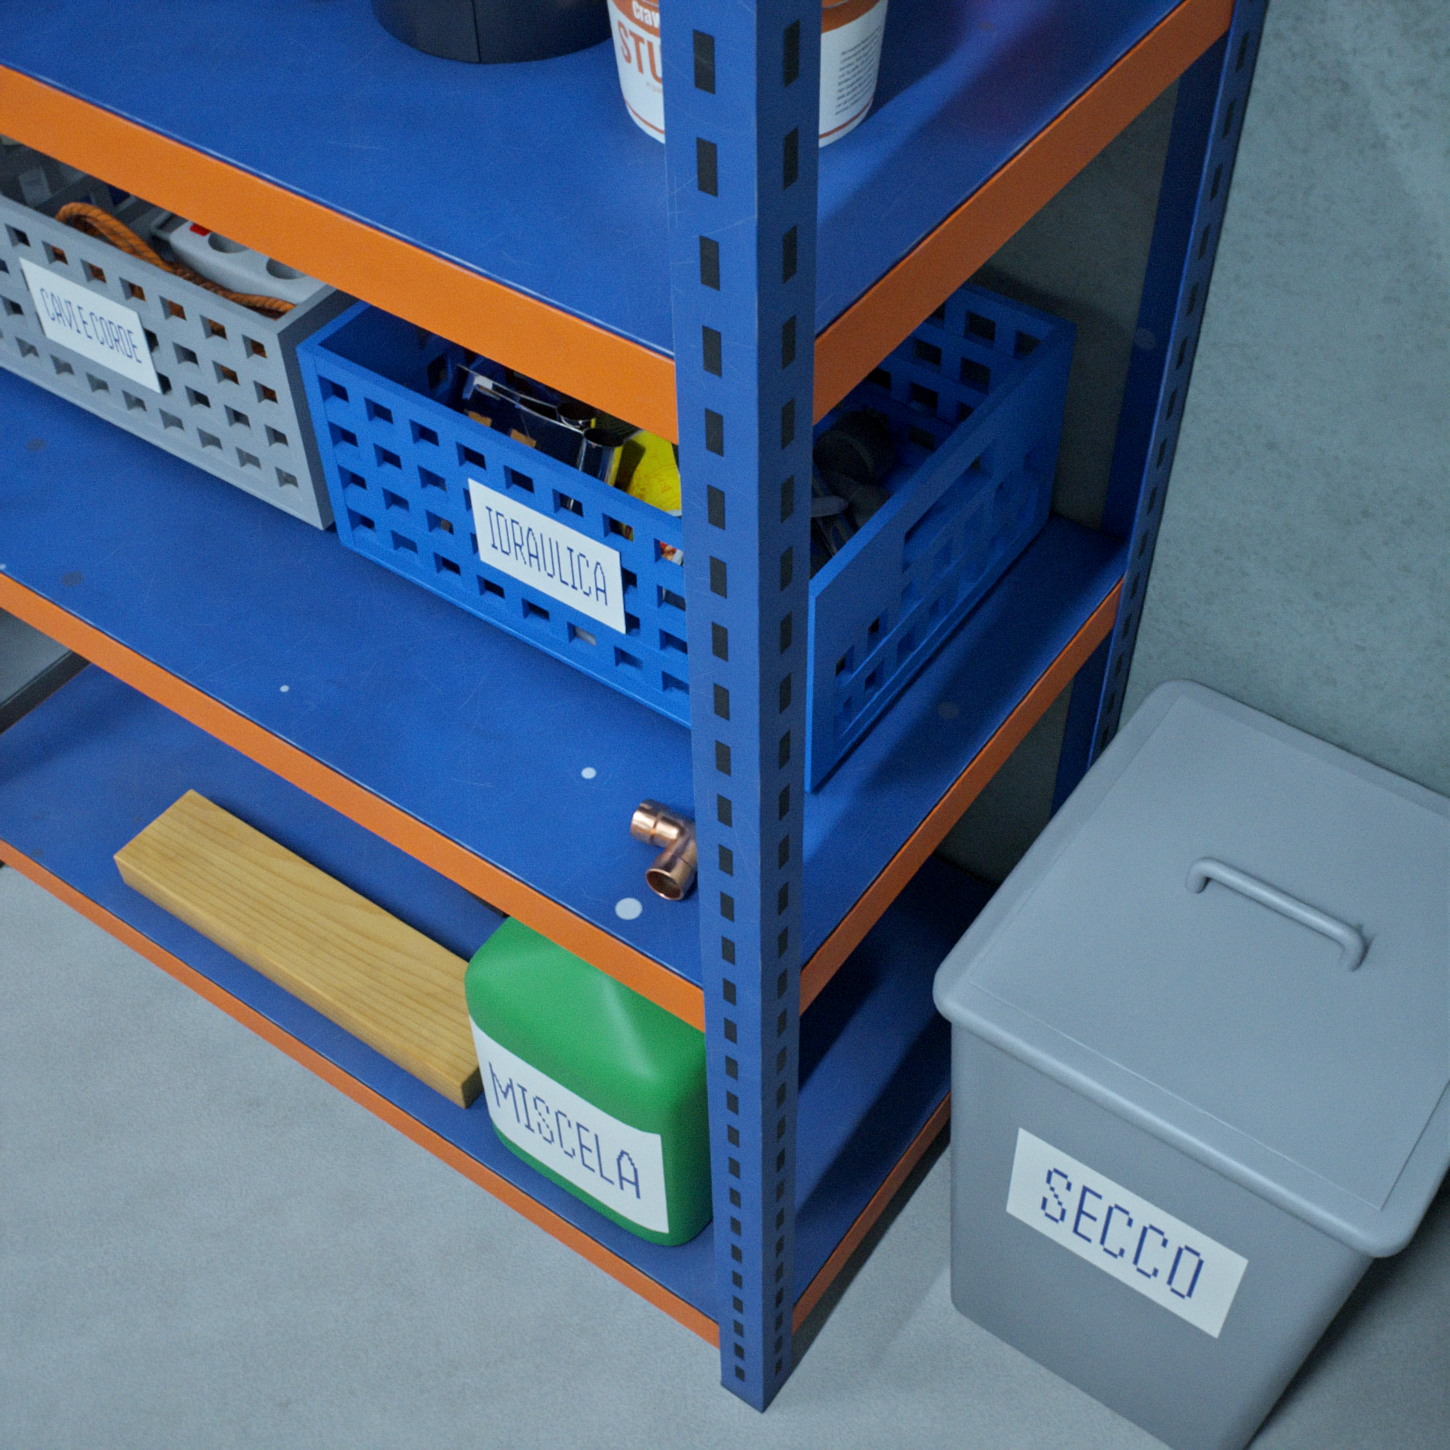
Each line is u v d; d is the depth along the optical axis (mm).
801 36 614
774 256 662
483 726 1162
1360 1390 1417
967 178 792
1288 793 1219
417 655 1202
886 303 759
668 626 1089
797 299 690
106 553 1267
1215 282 1103
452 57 858
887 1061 1492
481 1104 1472
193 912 1556
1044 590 1232
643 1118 1252
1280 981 1125
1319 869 1179
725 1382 1412
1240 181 1051
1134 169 1087
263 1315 1467
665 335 725
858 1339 1448
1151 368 1160
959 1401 1415
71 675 1812
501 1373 1434
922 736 1152
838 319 733
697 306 685
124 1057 1620
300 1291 1479
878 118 823
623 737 1154
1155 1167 1120
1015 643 1202
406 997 1492
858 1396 1419
